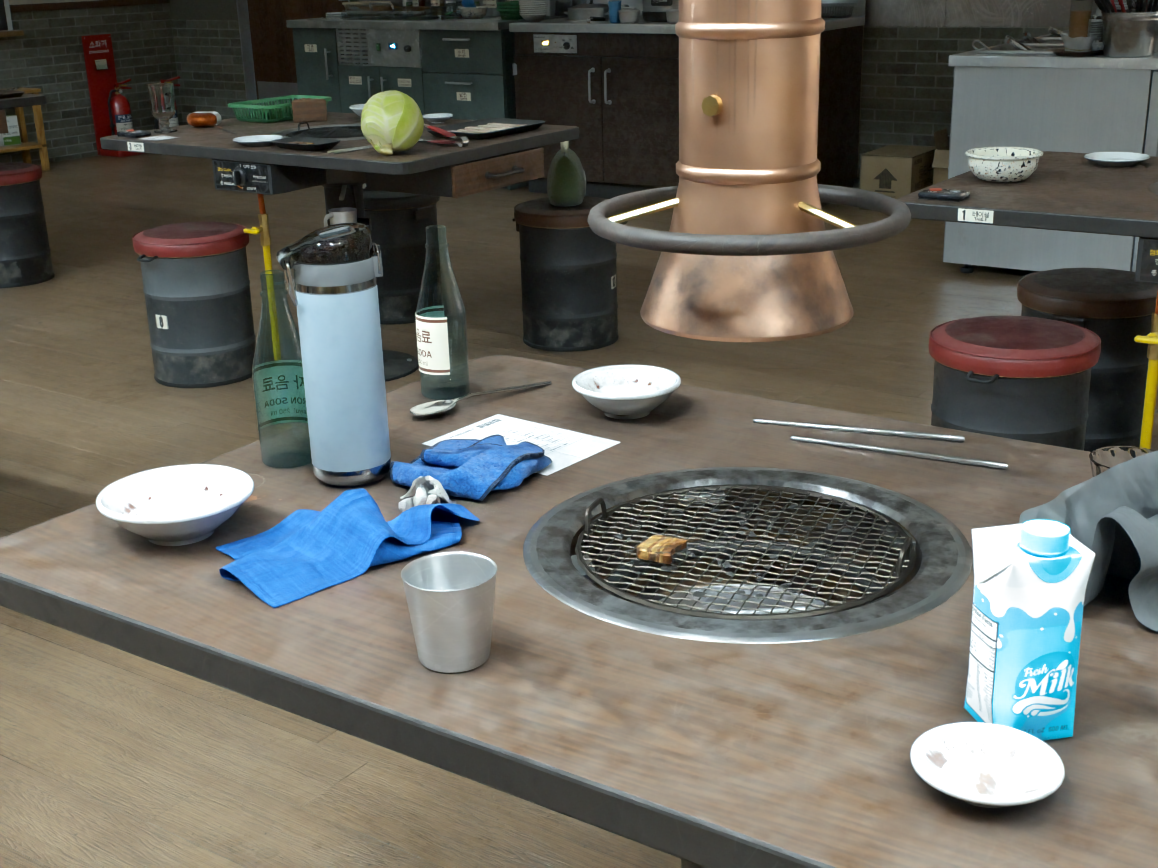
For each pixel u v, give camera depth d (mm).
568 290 4580
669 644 1124
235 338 4384
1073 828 882
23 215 5723
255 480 1499
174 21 9740
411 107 3747
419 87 7838
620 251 6116
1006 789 909
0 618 2890
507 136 4101
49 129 9145
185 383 4371
